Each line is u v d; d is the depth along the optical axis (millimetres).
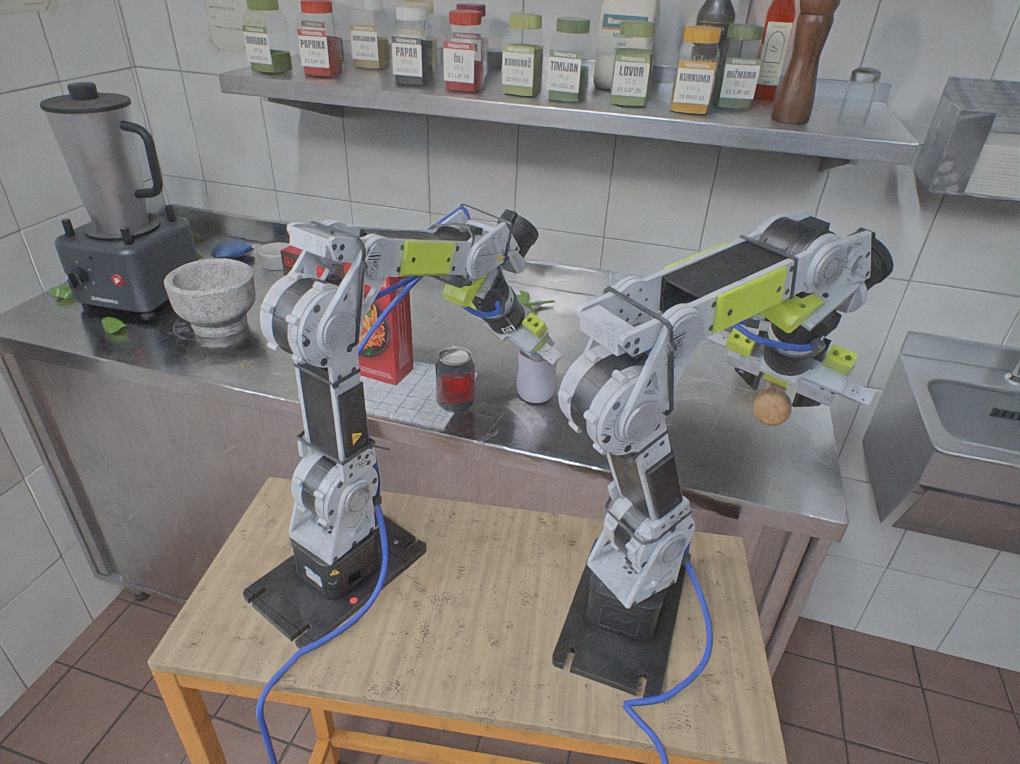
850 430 1529
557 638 821
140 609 1822
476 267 830
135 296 1331
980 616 1692
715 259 630
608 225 1443
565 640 807
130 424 1353
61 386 1354
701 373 1262
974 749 1578
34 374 1383
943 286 1311
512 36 1302
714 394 1205
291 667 777
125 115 1243
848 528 1670
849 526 1666
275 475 1302
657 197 1382
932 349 1365
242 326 1335
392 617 838
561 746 749
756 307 608
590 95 1143
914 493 1565
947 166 1093
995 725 1628
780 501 979
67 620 1699
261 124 1561
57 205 1454
